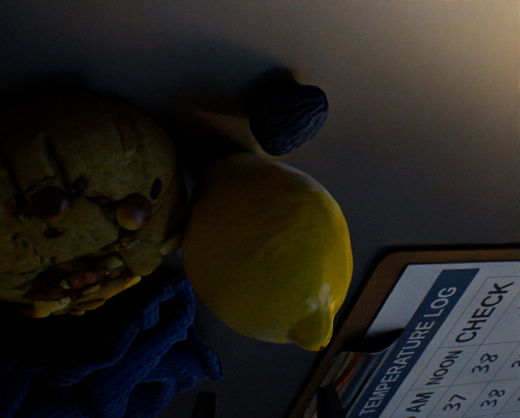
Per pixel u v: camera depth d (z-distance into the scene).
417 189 0.444
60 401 0.412
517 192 0.476
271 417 0.551
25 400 0.405
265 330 0.341
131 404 0.456
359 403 0.564
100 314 0.427
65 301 0.345
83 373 0.388
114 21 0.318
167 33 0.329
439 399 0.599
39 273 0.340
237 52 0.347
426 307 0.512
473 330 0.549
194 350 0.439
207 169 0.369
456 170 0.445
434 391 0.588
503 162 0.453
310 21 0.348
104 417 0.423
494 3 0.375
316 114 0.356
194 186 0.376
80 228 0.325
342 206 0.433
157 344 0.410
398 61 0.379
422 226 0.467
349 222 0.444
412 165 0.430
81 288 0.356
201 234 0.344
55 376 0.391
